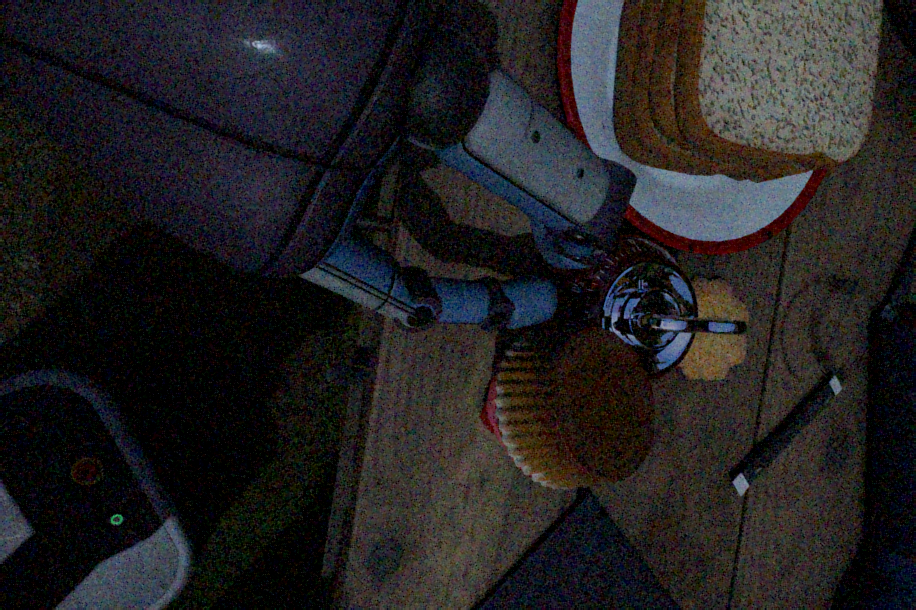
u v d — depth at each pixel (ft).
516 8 0.714
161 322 3.096
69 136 0.215
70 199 2.911
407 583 0.706
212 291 3.179
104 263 2.982
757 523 0.922
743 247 0.789
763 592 0.937
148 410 2.656
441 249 0.696
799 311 0.928
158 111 0.195
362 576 0.684
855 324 0.980
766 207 0.826
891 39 0.970
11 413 2.204
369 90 0.196
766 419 0.916
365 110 0.201
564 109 0.681
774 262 0.902
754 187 0.841
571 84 0.682
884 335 0.953
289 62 0.183
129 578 2.388
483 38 0.700
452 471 0.719
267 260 0.244
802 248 0.922
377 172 0.253
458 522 0.726
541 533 0.773
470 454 0.727
